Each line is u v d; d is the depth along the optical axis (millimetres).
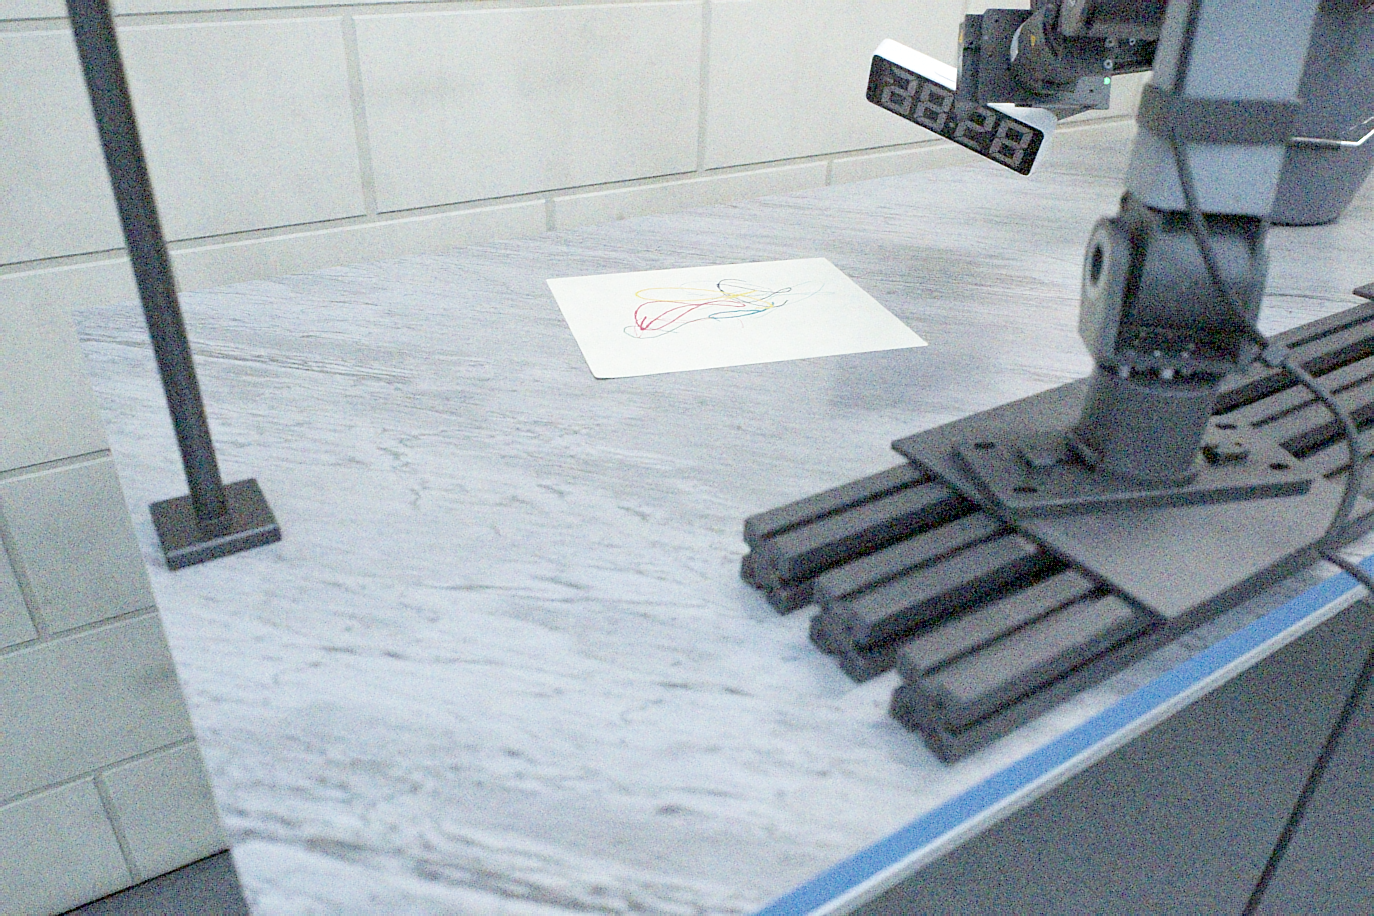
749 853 405
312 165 1013
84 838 1225
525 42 1068
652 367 784
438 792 426
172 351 518
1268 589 564
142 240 488
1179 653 516
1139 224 518
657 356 802
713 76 1201
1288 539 525
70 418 1002
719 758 447
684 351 811
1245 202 492
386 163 1050
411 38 1007
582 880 392
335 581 547
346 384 746
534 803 423
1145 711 510
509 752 447
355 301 883
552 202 1170
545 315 868
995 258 1028
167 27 897
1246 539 524
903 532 556
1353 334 780
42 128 882
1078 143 1586
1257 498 558
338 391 737
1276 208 1135
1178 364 524
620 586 550
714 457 671
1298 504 554
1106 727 491
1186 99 472
